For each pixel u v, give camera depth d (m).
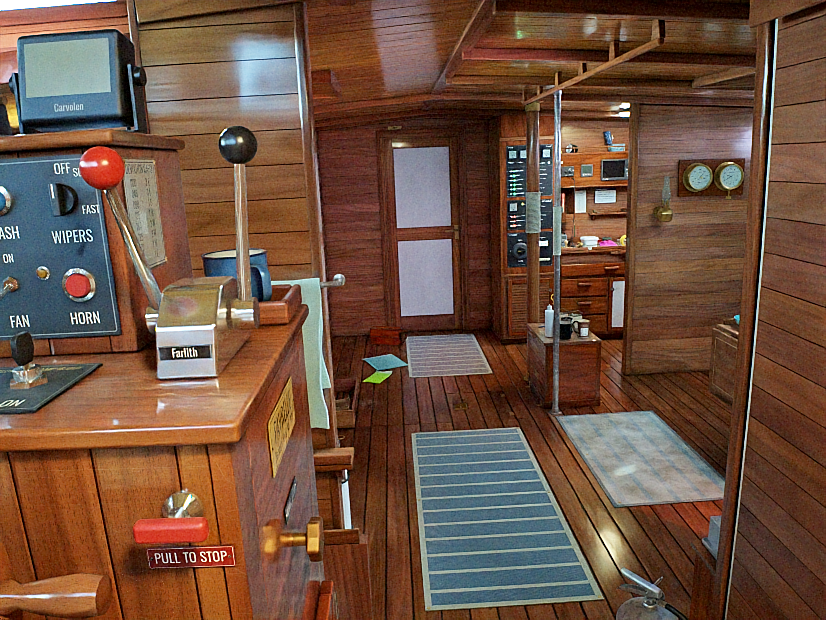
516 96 3.994
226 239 1.652
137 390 0.572
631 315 4.705
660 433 3.771
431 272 6.259
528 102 3.742
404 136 5.911
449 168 6.025
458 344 5.861
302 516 0.842
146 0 1.498
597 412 4.147
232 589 0.538
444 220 6.144
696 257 4.627
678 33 2.141
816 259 1.335
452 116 5.520
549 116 5.310
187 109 1.575
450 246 6.204
